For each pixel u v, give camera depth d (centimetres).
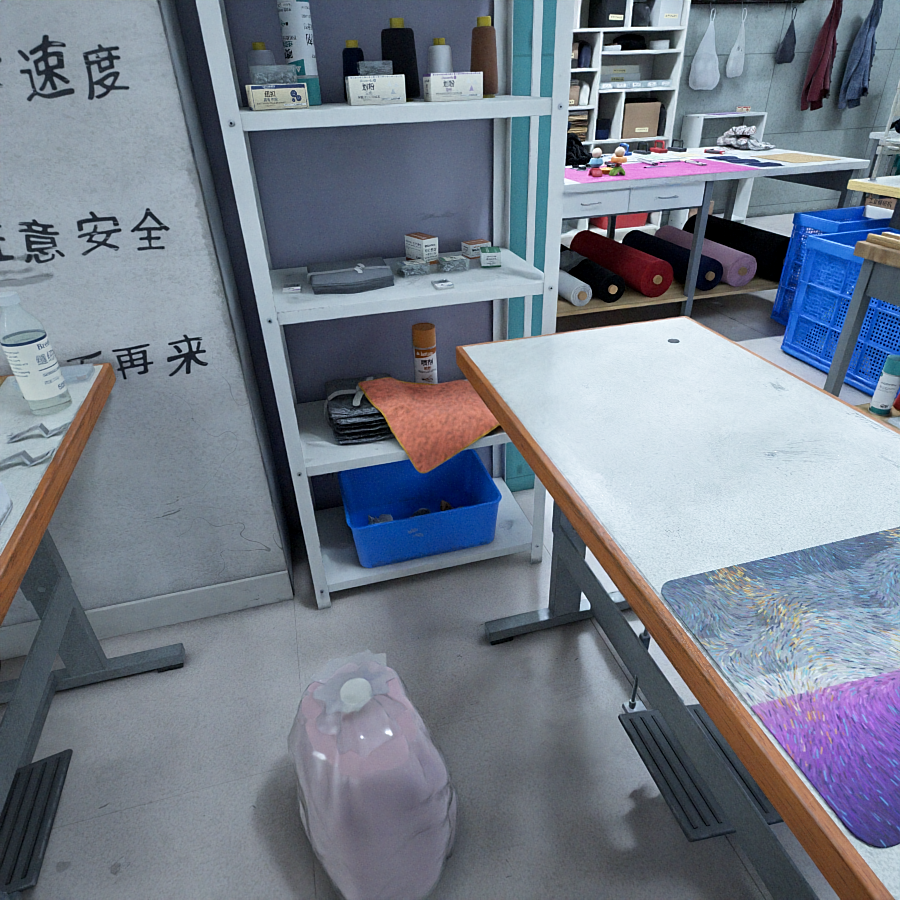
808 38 516.9
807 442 92.0
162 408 137.7
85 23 102.1
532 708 141.2
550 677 148.3
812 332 291.3
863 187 287.8
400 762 95.9
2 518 80.0
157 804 125.1
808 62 527.1
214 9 99.7
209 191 130.3
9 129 106.3
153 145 112.9
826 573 67.9
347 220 156.6
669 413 101.1
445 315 176.4
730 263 339.2
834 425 96.0
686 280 332.0
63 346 125.9
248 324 163.0
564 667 150.6
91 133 109.6
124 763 132.9
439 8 139.3
